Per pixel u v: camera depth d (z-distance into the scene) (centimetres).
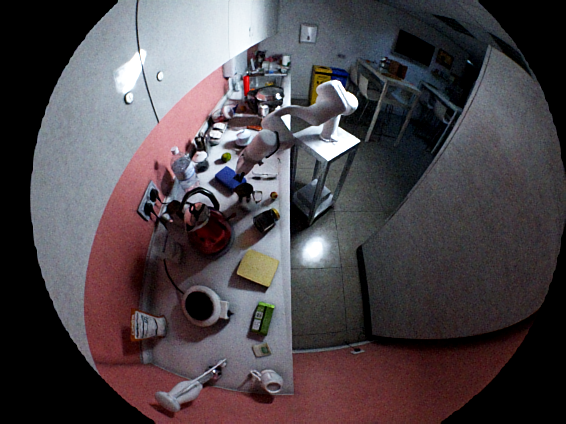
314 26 205.5
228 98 149.8
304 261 156.8
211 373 35.0
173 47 22.5
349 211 191.5
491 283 29.5
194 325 49.0
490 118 31.5
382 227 119.6
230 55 58.6
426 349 52.0
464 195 50.2
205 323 46.7
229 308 55.9
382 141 278.9
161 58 20.5
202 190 56.7
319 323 124.4
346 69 284.2
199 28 28.3
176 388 16.1
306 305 133.5
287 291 62.5
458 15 48.4
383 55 247.3
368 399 25.6
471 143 44.1
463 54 178.3
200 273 62.2
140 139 22.4
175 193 81.5
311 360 81.8
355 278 149.5
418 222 80.8
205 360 40.8
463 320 36.2
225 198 84.2
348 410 21.6
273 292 61.8
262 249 71.6
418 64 245.2
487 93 28.9
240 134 101.9
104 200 14.9
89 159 11.2
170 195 76.5
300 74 296.7
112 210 37.6
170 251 55.1
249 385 37.3
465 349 28.3
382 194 209.6
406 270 85.7
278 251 71.7
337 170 225.7
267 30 133.5
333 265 156.1
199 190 54.8
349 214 189.2
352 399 28.1
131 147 20.3
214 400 23.5
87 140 10.1
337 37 228.4
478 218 42.1
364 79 201.9
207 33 33.6
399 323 78.9
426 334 54.0
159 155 66.2
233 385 36.1
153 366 29.5
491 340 18.8
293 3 171.0
